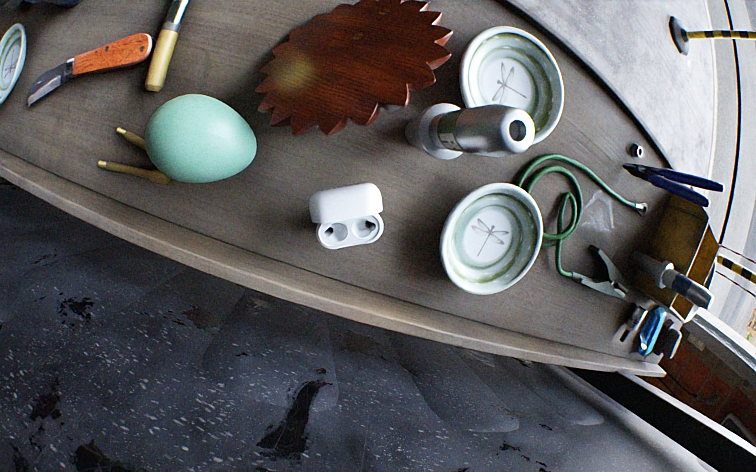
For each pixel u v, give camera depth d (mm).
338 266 244
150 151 142
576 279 275
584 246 274
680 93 1068
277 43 176
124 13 135
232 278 198
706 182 151
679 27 846
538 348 281
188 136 140
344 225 201
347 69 144
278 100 154
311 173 215
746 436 488
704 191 1377
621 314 329
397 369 281
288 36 175
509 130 95
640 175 220
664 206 277
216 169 163
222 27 163
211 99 152
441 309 273
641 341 352
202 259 190
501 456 175
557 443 204
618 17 888
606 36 931
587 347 338
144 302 200
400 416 201
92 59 134
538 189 243
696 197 147
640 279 296
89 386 95
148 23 146
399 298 262
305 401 177
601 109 222
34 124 144
